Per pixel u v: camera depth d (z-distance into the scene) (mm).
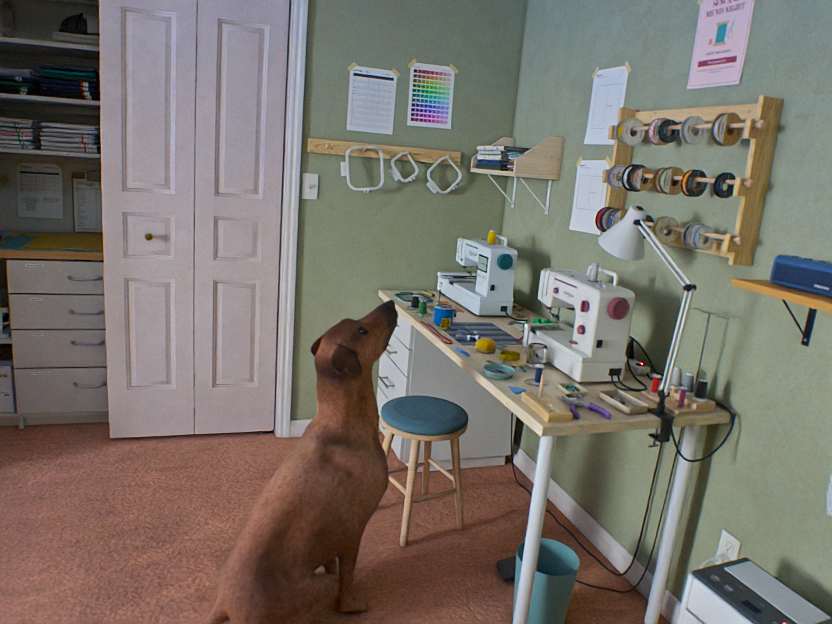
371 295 3028
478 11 2850
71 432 2895
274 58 2660
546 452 1618
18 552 2017
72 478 2502
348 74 2742
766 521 1638
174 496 2448
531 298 2869
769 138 1605
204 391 2920
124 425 2842
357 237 2936
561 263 2627
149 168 2616
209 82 2604
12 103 3018
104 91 2490
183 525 2264
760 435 1663
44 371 2835
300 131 2724
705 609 1423
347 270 2960
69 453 2700
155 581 1953
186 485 2537
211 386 2924
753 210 1646
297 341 2970
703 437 1860
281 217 2870
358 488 1777
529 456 2876
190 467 2684
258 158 2749
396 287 3058
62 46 2723
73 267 2768
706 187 1854
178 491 2487
